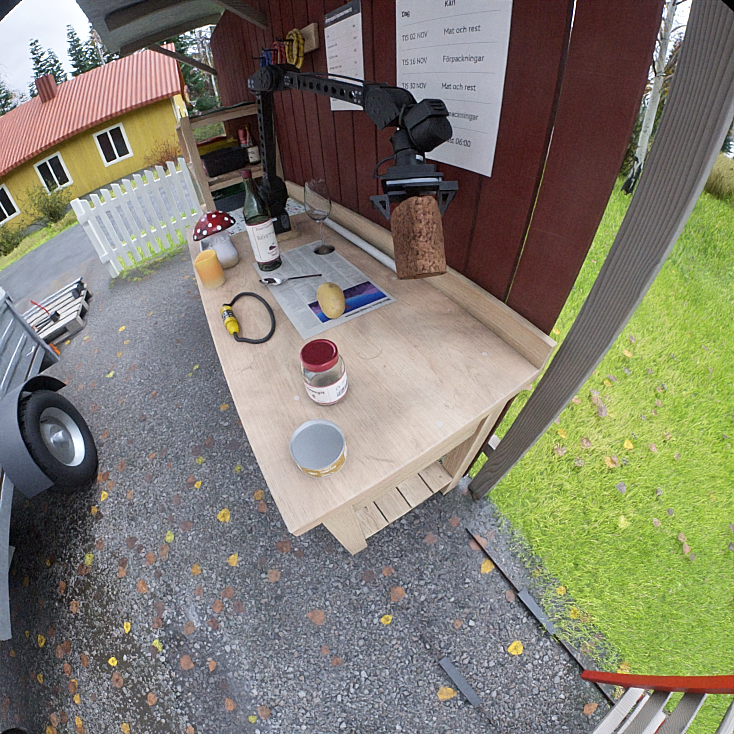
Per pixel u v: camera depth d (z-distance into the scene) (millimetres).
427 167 424
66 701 526
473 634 841
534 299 526
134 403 1544
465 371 573
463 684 710
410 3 331
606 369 1542
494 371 570
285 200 909
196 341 1859
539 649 771
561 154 335
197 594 932
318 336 650
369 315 688
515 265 538
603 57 199
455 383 555
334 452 440
